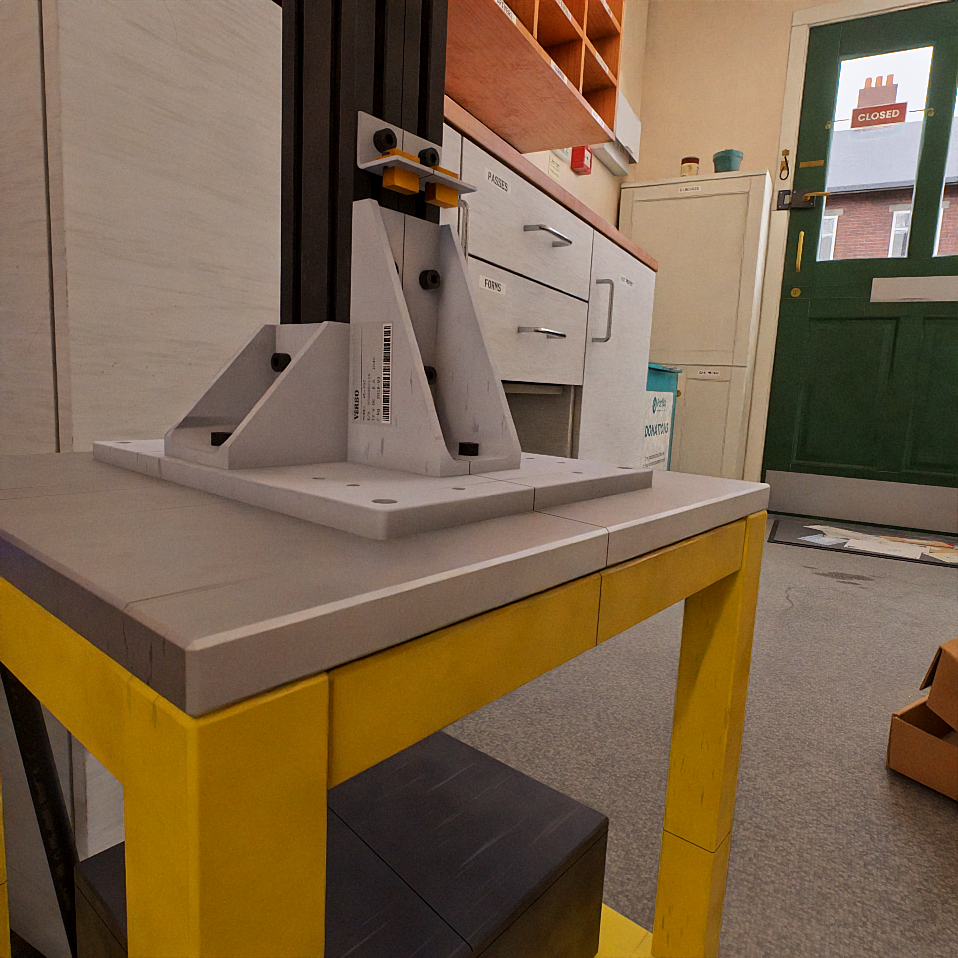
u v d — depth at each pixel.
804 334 2.799
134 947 0.154
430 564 0.187
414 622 0.172
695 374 2.773
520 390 1.261
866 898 0.702
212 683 0.129
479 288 1.001
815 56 2.681
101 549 0.186
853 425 2.754
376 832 0.400
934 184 2.537
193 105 0.547
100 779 0.539
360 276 0.313
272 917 0.148
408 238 0.334
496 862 0.379
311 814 0.153
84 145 0.474
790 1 2.704
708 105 2.891
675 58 2.936
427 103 0.343
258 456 0.291
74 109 0.466
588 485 0.309
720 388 2.739
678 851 0.423
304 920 0.156
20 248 0.494
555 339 1.285
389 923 0.333
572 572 0.231
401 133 0.327
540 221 1.166
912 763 0.915
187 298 0.562
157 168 0.525
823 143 2.697
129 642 0.143
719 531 0.347
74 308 0.481
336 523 0.226
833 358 2.764
